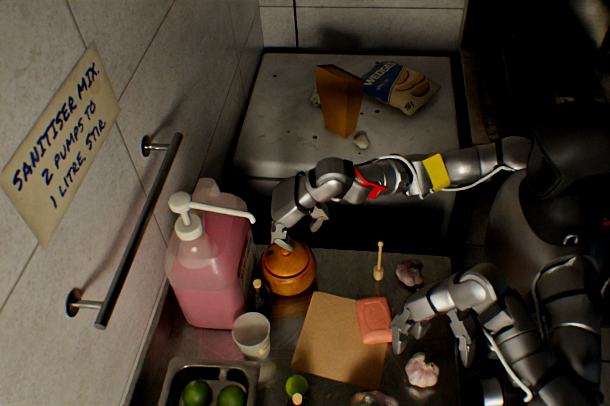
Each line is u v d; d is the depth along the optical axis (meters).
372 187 0.894
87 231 0.732
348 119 1.363
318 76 1.325
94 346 0.767
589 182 1.249
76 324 0.716
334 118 1.389
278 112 1.498
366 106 1.496
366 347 0.983
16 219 0.584
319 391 0.934
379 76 1.496
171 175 1.026
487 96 1.451
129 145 0.844
